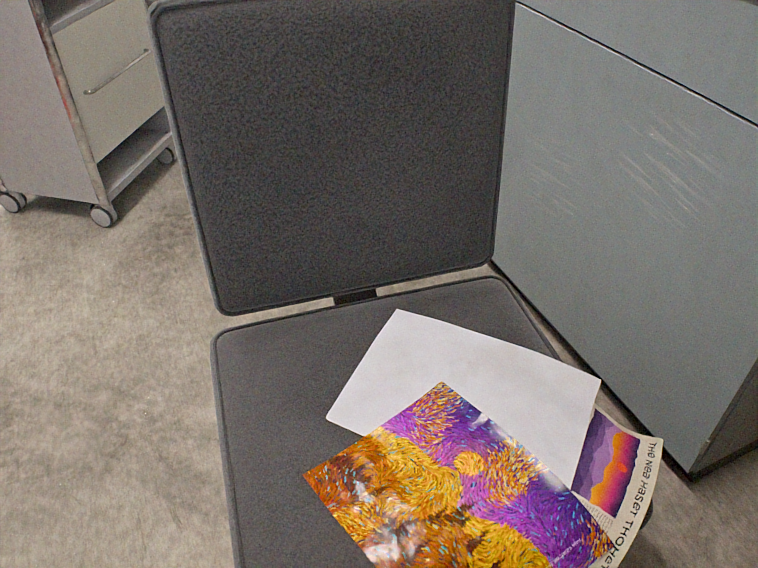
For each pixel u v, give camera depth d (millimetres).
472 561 620
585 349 1291
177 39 640
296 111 717
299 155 750
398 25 689
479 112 784
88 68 1594
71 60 1528
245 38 656
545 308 1392
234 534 652
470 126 793
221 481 1197
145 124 2061
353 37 686
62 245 1776
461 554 622
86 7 1546
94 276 1668
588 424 740
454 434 728
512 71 1250
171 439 1271
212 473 1211
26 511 1146
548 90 1162
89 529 1120
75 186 1752
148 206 1921
